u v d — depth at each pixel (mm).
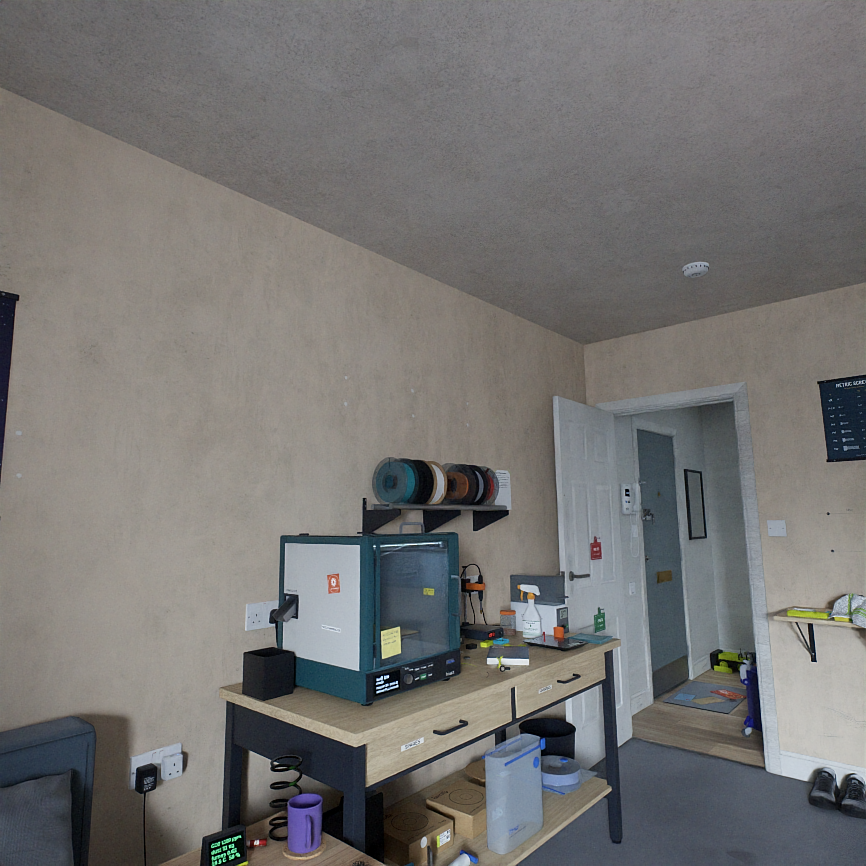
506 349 3353
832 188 2165
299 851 1353
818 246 2630
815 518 3083
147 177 1898
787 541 3155
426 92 1655
